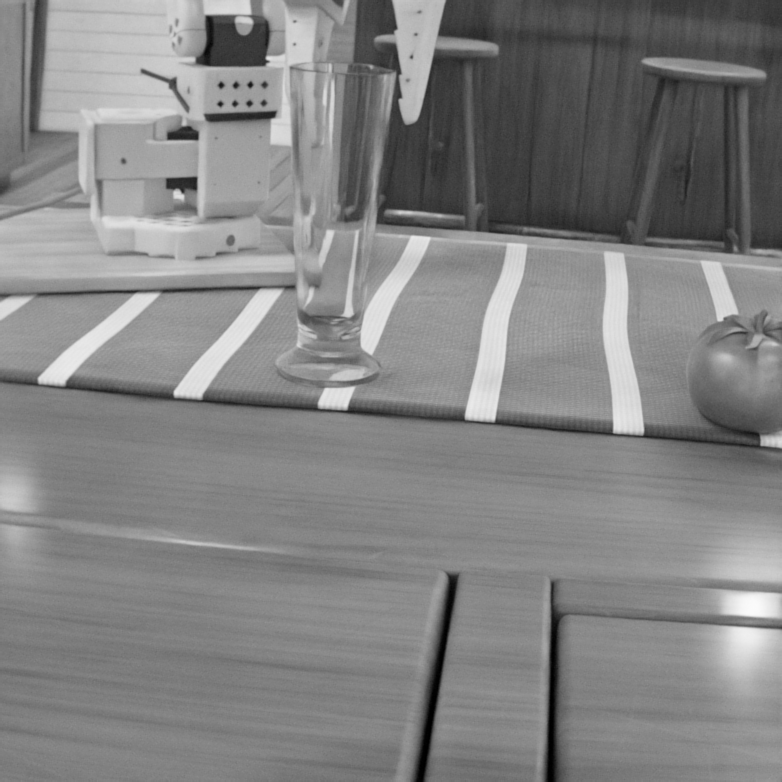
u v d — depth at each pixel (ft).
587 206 13.617
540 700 1.226
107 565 1.395
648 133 12.403
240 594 1.365
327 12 1.973
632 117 13.323
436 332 2.256
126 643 1.250
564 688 1.252
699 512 1.658
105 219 2.437
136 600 1.331
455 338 2.233
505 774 1.110
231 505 1.566
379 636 1.311
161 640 1.263
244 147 2.437
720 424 1.893
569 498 1.669
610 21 13.076
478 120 12.600
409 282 2.542
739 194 11.827
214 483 1.620
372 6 13.316
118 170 2.439
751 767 1.144
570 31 13.143
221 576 1.398
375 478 1.678
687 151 13.376
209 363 2.002
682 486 1.732
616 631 1.360
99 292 2.323
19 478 1.578
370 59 13.469
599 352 2.224
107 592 1.340
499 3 13.145
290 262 2.466
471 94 11.881
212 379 1.936
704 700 1.245
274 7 2.425
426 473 1.707
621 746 1.163
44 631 1.253
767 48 13.042
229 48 2.382
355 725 1.160
